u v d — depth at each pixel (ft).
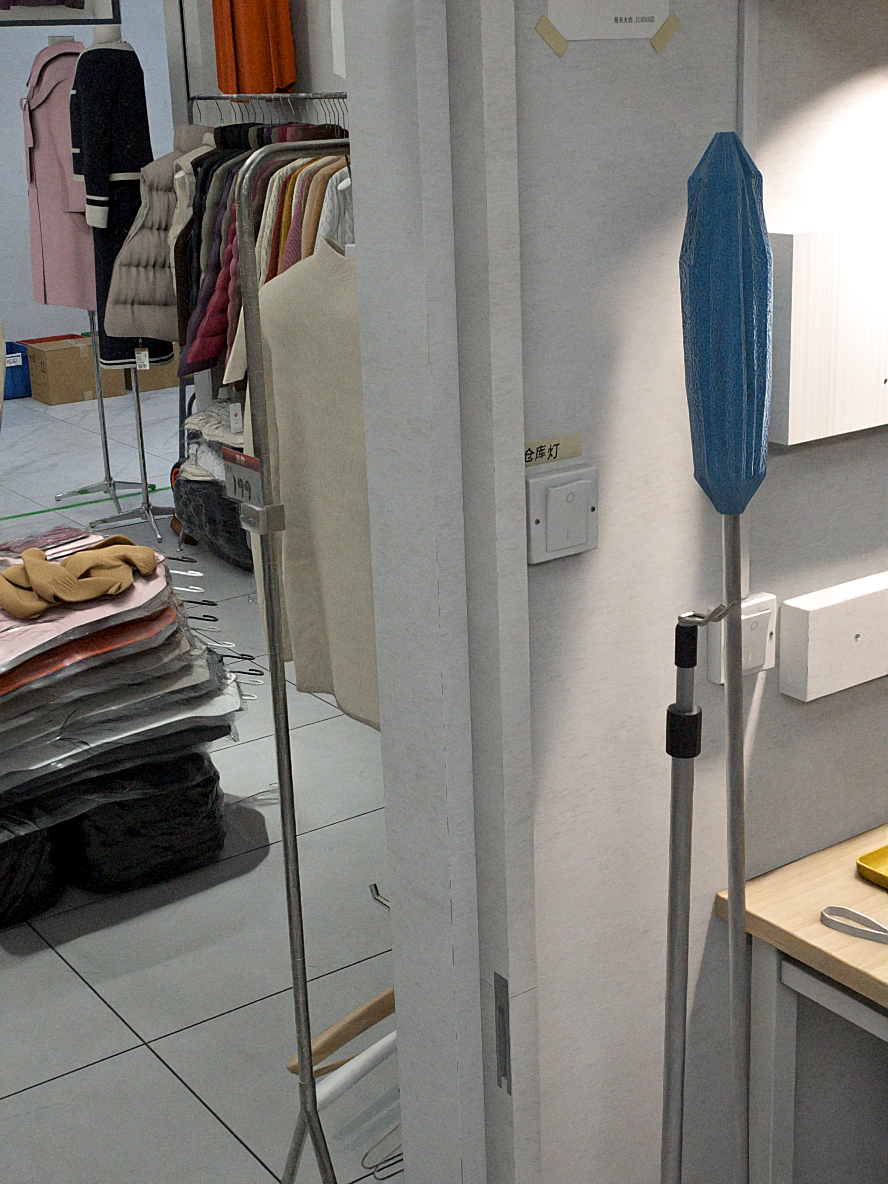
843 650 6.212
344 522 6.725
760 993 6.379
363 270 5.215
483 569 5.189
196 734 12.297
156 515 22.413
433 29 4.765
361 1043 10.407
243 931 11.815
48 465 26.226
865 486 6.298
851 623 6.203
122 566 11.923
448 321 5.024
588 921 5.965
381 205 5.057
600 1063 6.174
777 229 5.711
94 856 12.148
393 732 5.649
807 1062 6.910
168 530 22.237
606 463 5.520
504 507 5.089
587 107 5.143
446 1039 5.778
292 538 7.096
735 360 5.226
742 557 5.941
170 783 12.322
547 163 5.103
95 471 25.708
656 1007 6.284
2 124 32.149
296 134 17.550
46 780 11.516
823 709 6.453
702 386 5.279
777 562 6.111
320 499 6.881
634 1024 6.234
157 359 21.515
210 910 12.129
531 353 5.234
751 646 6.009
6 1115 9.823
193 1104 9.858
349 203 16.625
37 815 11.485
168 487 24.535
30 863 11.829
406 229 4.973
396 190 4.974
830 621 6.131
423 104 4.802
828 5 5.629
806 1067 6.914
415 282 4.990
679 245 5.488
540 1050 5.973
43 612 11.559
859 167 5.891
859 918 6.060
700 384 5.282
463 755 5.449
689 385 5.353
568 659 5.621
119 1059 10.337
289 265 16.895
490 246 4.838
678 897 5.350
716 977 6.447
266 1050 10.372
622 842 5.974
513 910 5.497
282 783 6.840
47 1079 10.160
